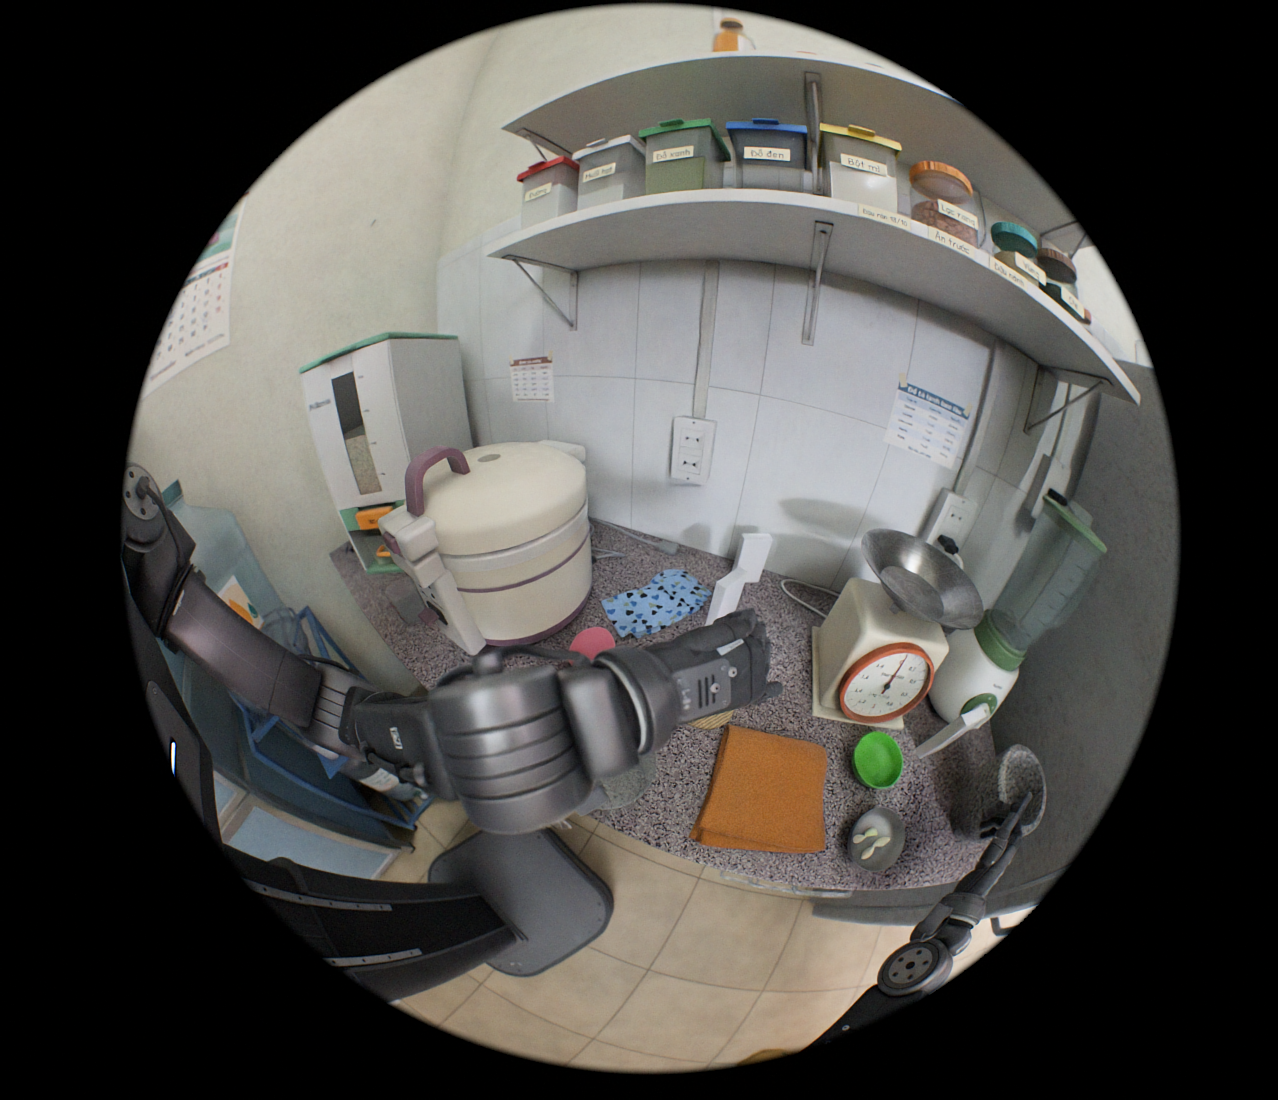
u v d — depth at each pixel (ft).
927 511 1.391
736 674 0.577
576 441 2.292
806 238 0.745
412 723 0.338
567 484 1.209
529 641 1.344
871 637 1.009
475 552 0.997
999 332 0.621
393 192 0.895
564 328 1.827
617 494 2.381
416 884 0.705
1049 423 0.661
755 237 0.862
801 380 1.425
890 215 0.397
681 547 2.304
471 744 0.284
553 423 2.297
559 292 1.684
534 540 1.122
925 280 0.646
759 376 1.517
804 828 0.720
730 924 1.406
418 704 0.379
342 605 2.100
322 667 0.570
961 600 0.888
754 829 0.749
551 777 0.307
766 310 1.301
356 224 0.841
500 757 0.287
